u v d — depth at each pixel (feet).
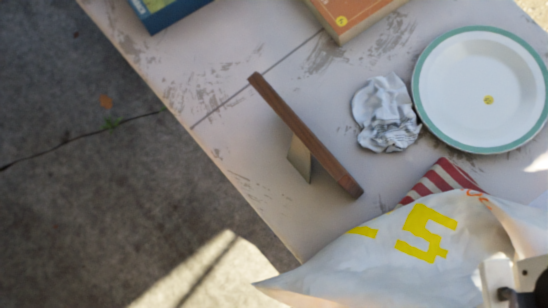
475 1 3.353
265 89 2.618
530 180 3.095
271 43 3.255
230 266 5.389
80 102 5.749
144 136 5.679
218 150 3.093
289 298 2.730
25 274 5.324
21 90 5.764
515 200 3.066
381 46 3.267
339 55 3.247
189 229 5.464
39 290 5.292
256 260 5.408
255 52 3.239
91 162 5.601
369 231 2.703
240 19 3.287
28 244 5.392
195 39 3.249
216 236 5.454
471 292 2.509
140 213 5.490
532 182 3.093
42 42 5.898
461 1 3.350
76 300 5.279
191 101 3.158
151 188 5.552
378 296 2.449
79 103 5.746
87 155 5.617
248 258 5.411
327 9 3.186
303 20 3.295
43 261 5.357
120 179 5.566
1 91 5.757
